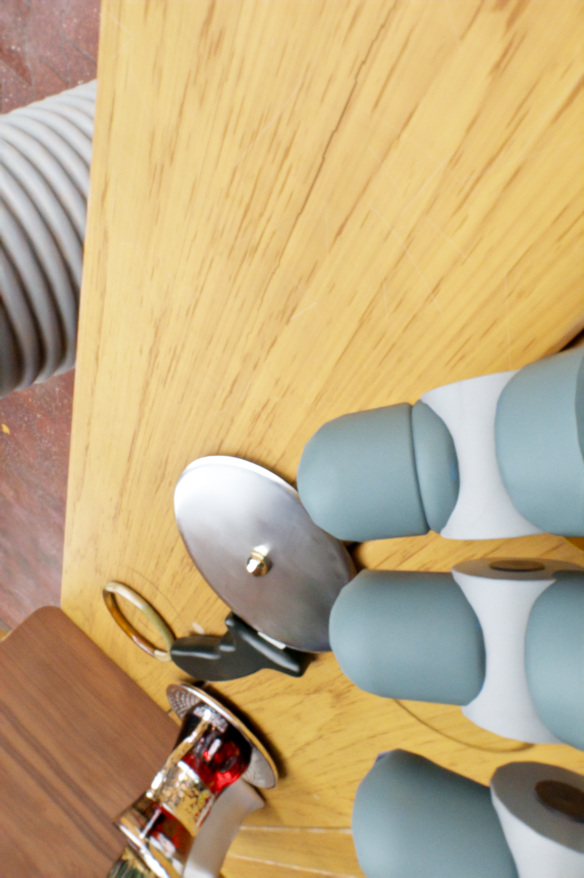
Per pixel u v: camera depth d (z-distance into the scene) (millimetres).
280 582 218
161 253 165
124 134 148
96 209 172
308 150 120
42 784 419
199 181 142
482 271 113
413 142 107
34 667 463
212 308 166
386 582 100
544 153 95
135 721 466
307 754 330
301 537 195
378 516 87
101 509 306
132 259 175
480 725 89
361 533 90
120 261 179
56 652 476
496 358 121
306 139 119
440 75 98
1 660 458
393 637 93
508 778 89
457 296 119
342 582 195
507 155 98
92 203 171
